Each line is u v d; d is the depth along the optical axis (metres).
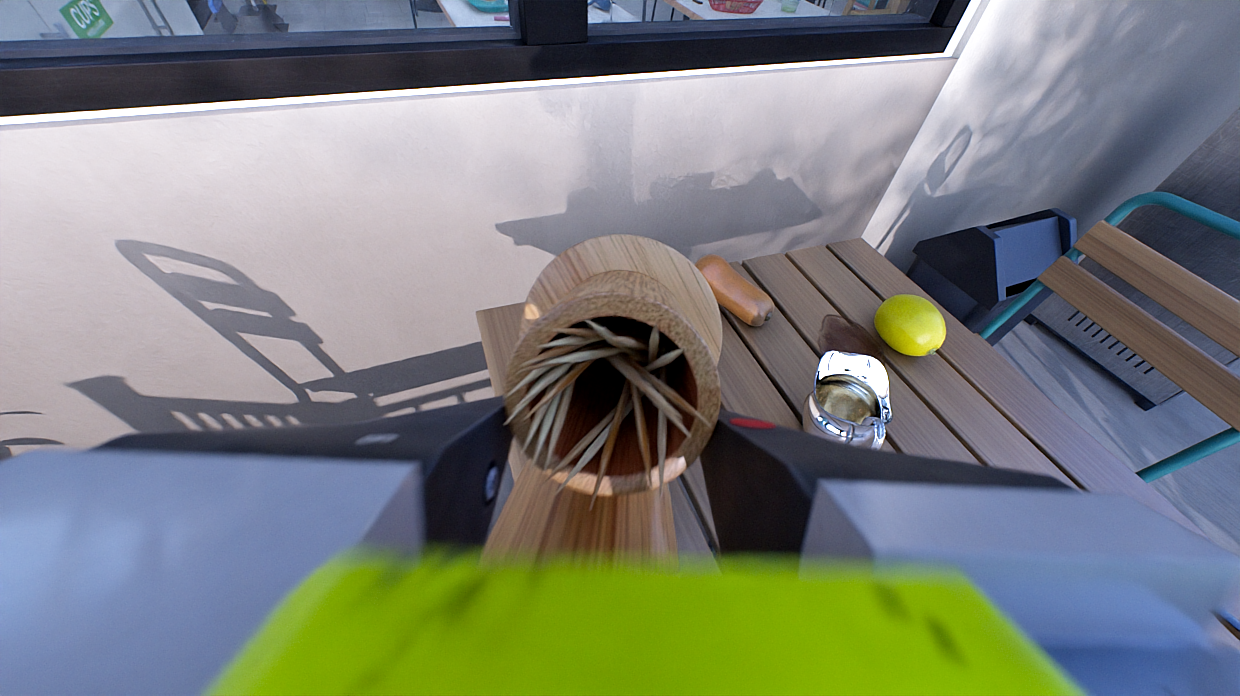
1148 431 1.496
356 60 0.627
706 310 0.141
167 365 0.799
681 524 0.448
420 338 0.975
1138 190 1.873
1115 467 0.527
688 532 0.443
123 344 0.744
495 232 0.860
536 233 0.897
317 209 0.710
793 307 0.672
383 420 0.070
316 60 0.611
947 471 0.060
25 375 0.720
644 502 0.128
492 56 0.686
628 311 0.085
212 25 3.433
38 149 0.542
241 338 0.816
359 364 0.962
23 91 0.531
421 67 0.662
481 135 0.724
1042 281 0.939
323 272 0.787
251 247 0.712
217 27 3.411
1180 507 1.320
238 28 3.429
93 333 0.714
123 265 0.663
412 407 1.123
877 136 1.067
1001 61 1.046
